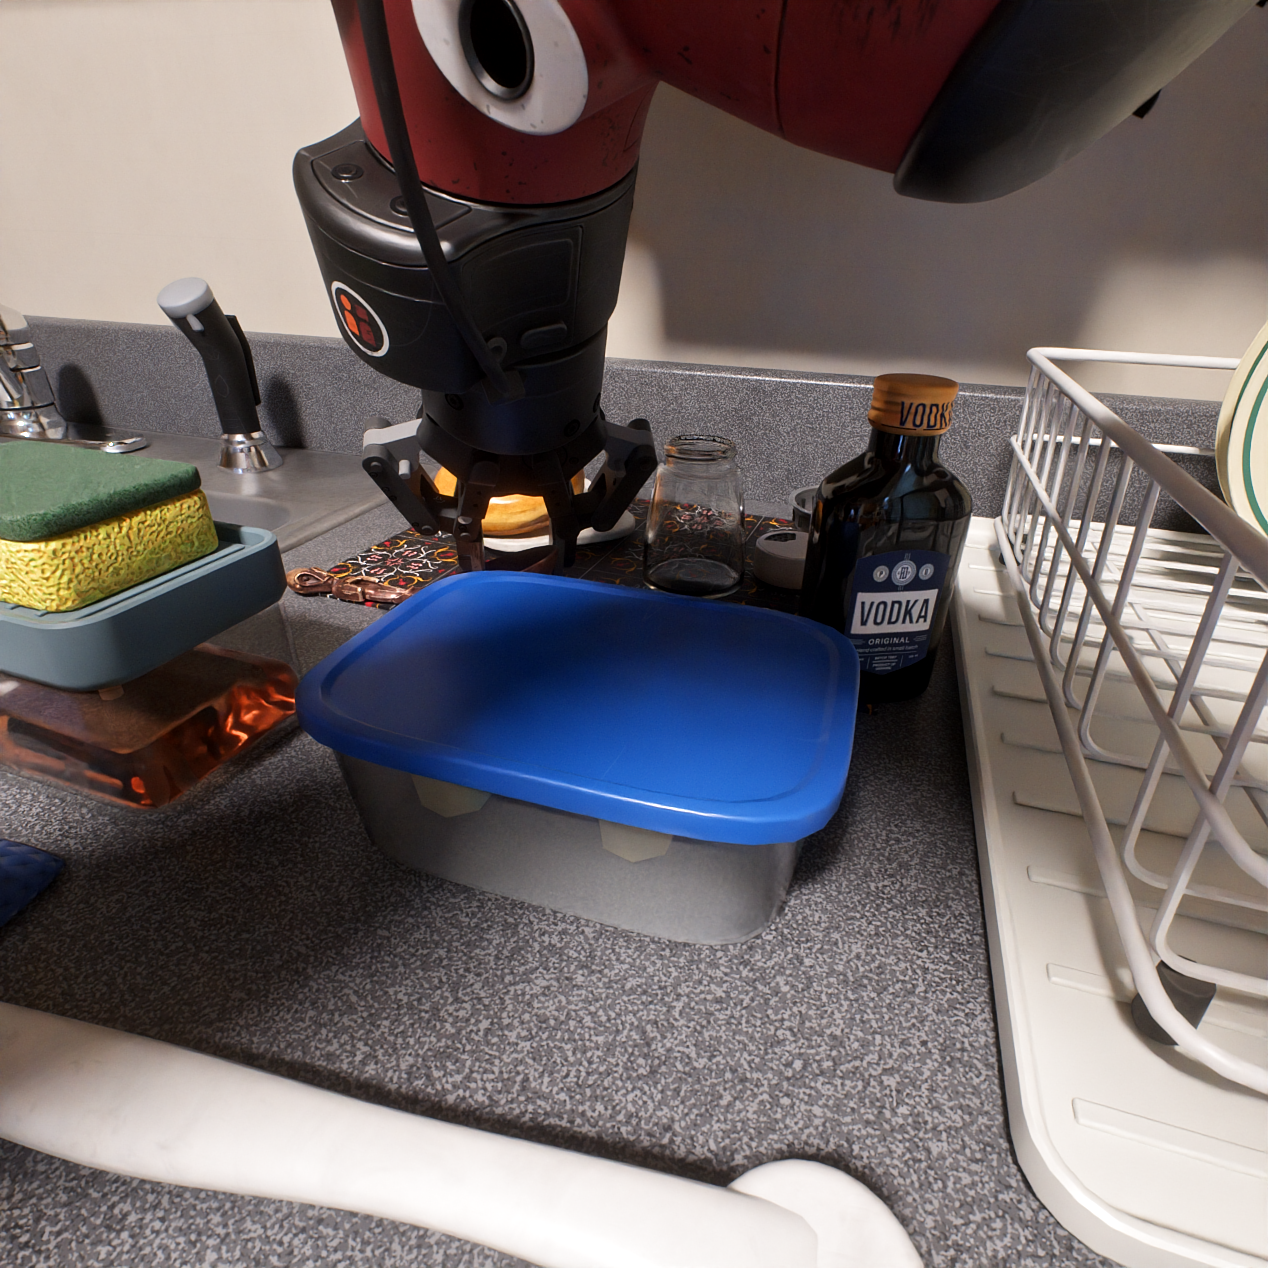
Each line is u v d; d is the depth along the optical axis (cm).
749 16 13.1
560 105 15.6
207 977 20.6
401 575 44.5
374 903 23.0
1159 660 36.4
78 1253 15.0
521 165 19.1
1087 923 22.1
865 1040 19.5
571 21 14.4
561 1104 17.8
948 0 11.0
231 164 61.6
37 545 21.6
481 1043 19.1
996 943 20.4
